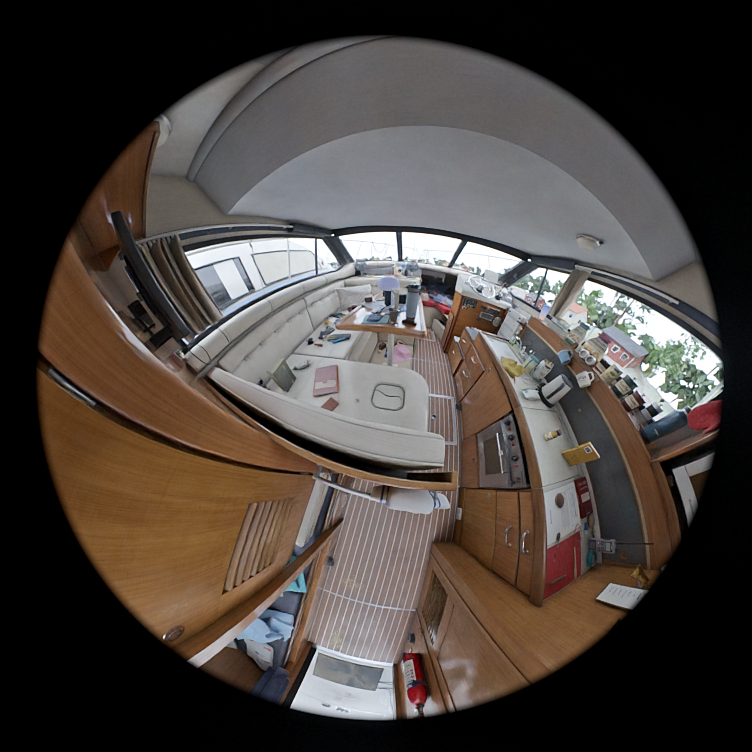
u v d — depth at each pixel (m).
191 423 0.064
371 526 0.663
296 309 1.005
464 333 1.456
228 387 0.314
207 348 0.349
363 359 1.351
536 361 0.585
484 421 0.831
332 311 1.625
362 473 0.185
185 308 0.180
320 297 1.296
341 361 0.960
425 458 0.204
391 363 1.438
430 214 0.561
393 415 0.677
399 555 0.478
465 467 0.879
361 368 0.903
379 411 0.696
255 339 0.674
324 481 0.287
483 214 0.347
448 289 2.570
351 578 0.326
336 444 0.225
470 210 0.360
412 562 0.424
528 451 0.353
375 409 0.705
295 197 0.261
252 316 0.590
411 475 0.444
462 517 0.586
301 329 1.147
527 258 0.586
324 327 1.351
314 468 0.386
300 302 1.028
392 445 0.223
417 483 0.170
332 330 1.253
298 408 0.272
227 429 0.117
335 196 0.343
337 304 1.698
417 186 0.265
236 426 0.134
